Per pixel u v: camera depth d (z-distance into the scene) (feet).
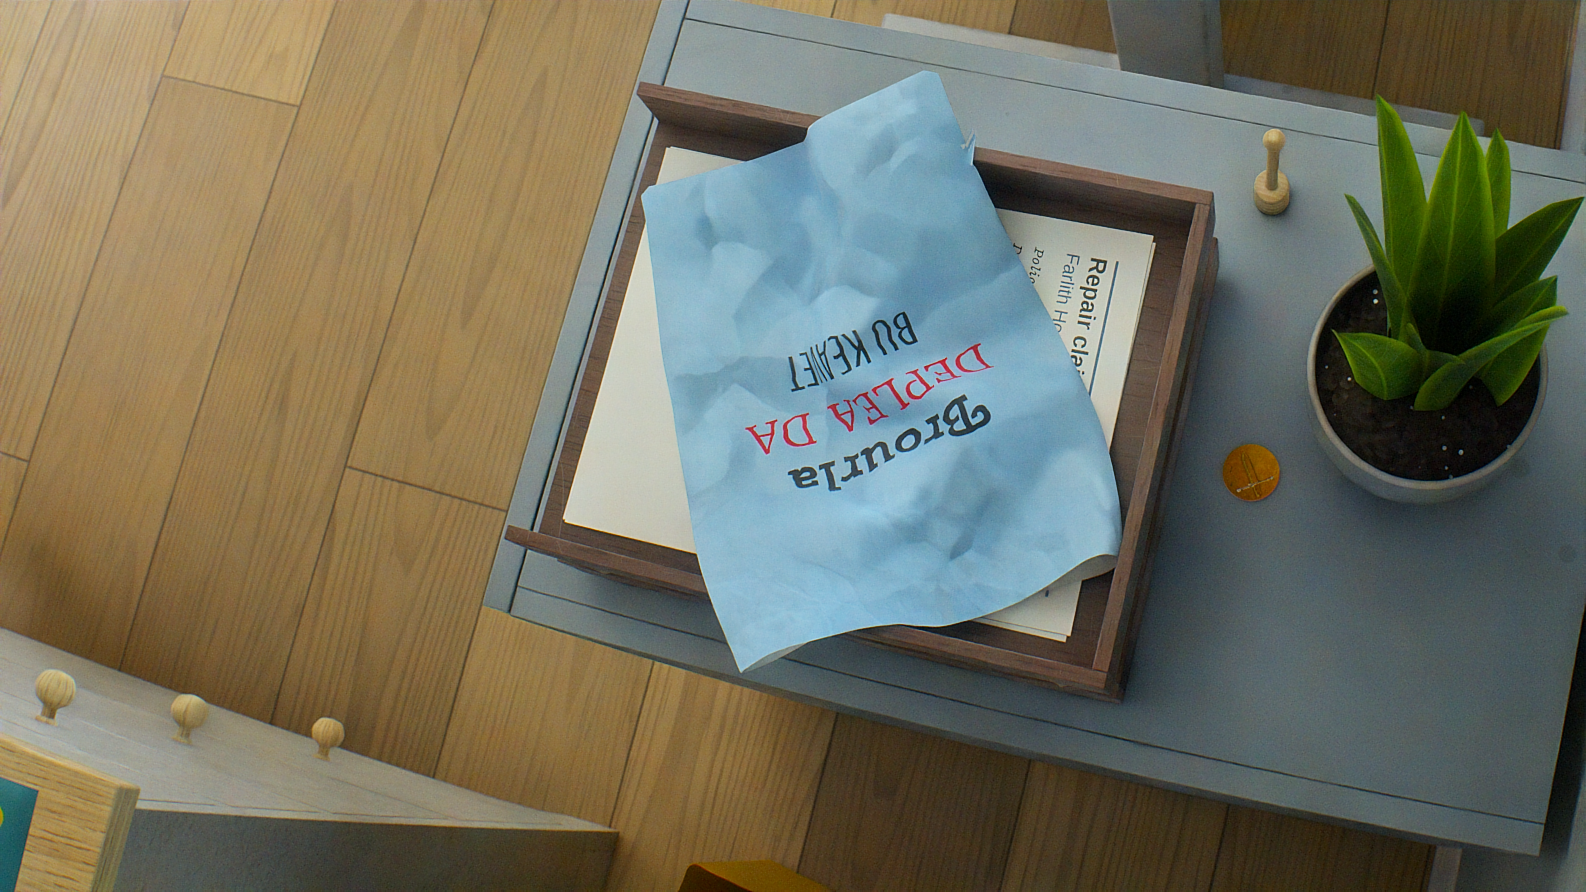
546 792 5.841
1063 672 3.166
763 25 4.156
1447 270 2.914
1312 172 3.902
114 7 7.039
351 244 6.581
